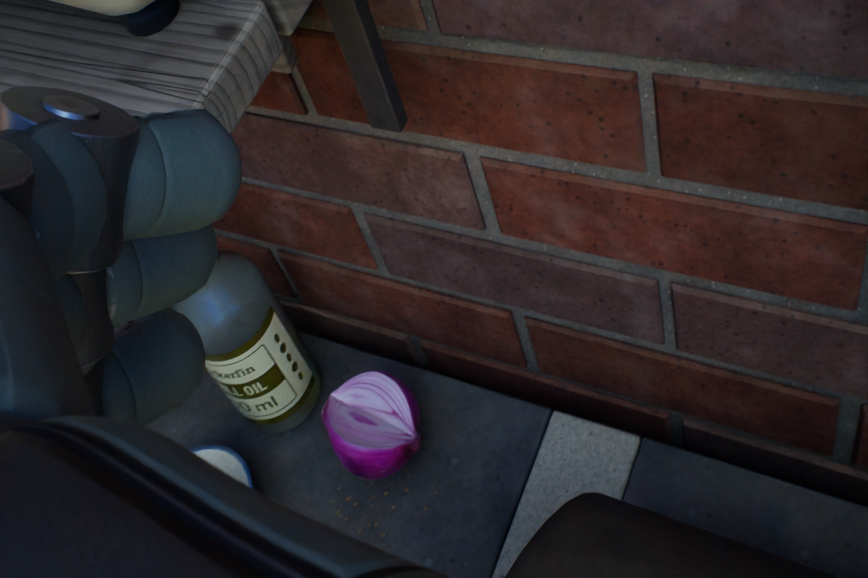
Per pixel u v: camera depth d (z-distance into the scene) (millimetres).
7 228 76
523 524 668
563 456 687
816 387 585
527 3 446
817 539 611
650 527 490
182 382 163
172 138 116
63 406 59
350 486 721
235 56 339
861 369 544
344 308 792
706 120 454
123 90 341
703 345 596
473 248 632
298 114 612
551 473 682
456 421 726
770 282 523
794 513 623
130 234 114
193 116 121
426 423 732
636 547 461
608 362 665
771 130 441
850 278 493
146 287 141
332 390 773
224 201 124
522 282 636
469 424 722
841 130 424
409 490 706
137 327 161
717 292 555
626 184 517
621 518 494
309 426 761
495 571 656
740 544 509
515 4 450
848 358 542
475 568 660
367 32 465
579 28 443
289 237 742
